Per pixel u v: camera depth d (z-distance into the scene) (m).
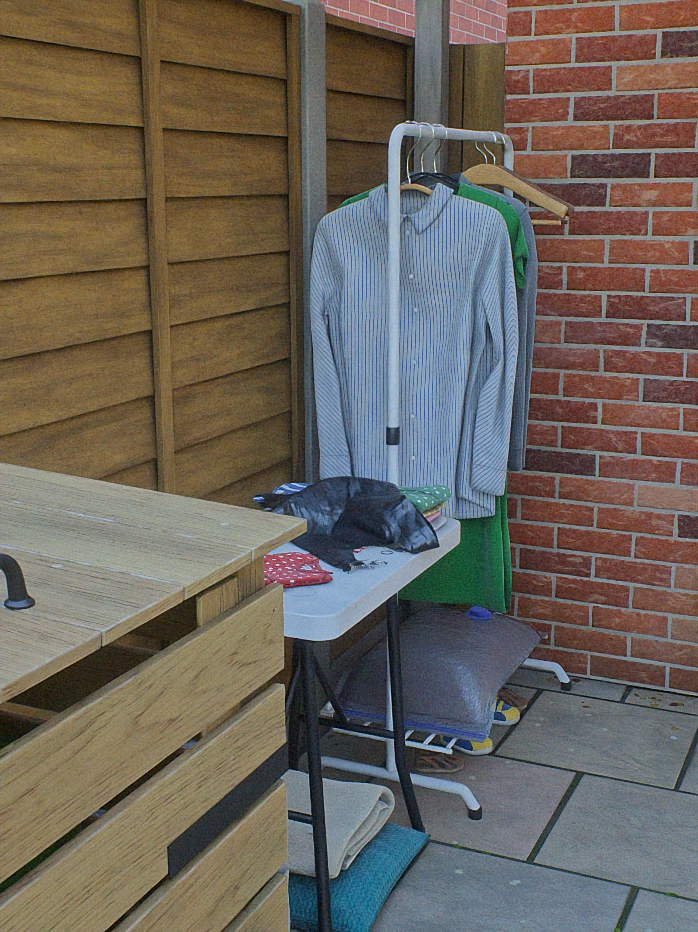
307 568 2.291
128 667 1.176
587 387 3.471
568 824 2.826
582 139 3.339
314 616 2.070
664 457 3.423
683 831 2.795
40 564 0.921
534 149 3.398
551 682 3.622
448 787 2.855
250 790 1.067
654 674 3.559
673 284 3.316
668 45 3.202
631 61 3.250
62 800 0.823
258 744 1.078
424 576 2.961
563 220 3.160
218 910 1.038
